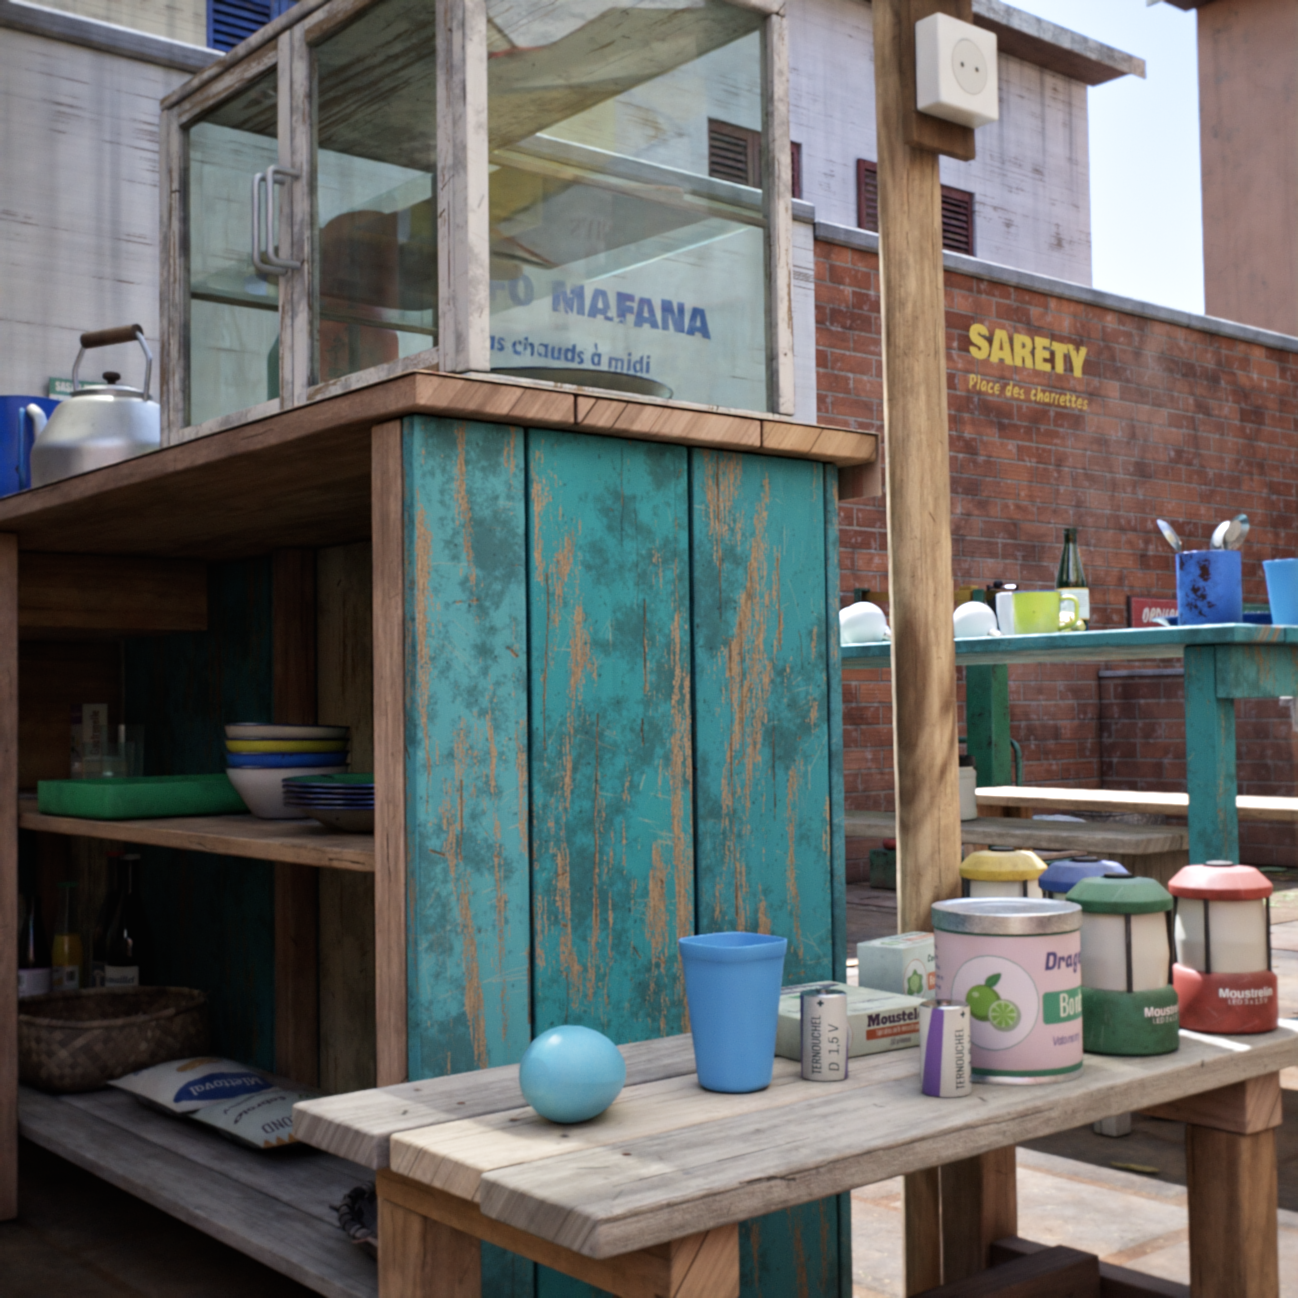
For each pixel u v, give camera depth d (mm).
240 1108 1934
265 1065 2466
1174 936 1353
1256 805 3002
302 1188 1763
